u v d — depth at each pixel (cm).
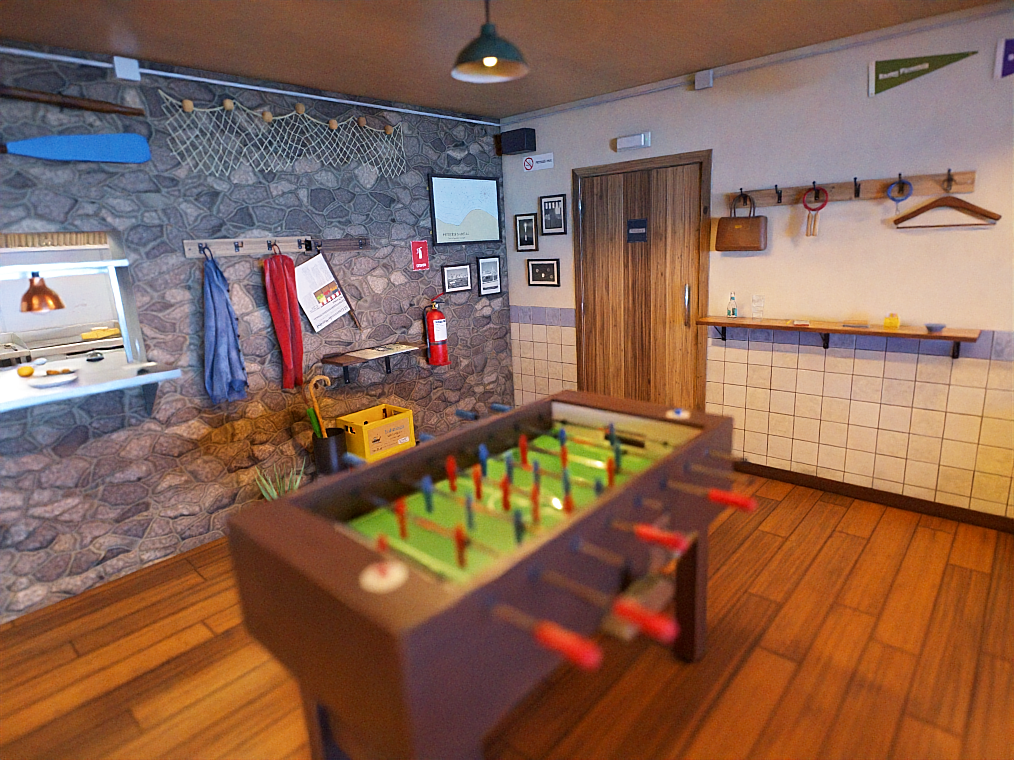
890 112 297.7
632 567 164.4
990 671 210.5
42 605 279.2
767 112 335.8
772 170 340.4
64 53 261.1
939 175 288.3
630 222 408.7
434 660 109.1
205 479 329.0
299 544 135.0
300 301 353.0
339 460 363.0
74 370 288.1
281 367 354.7
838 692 204.6
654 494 169.3
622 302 426.5
